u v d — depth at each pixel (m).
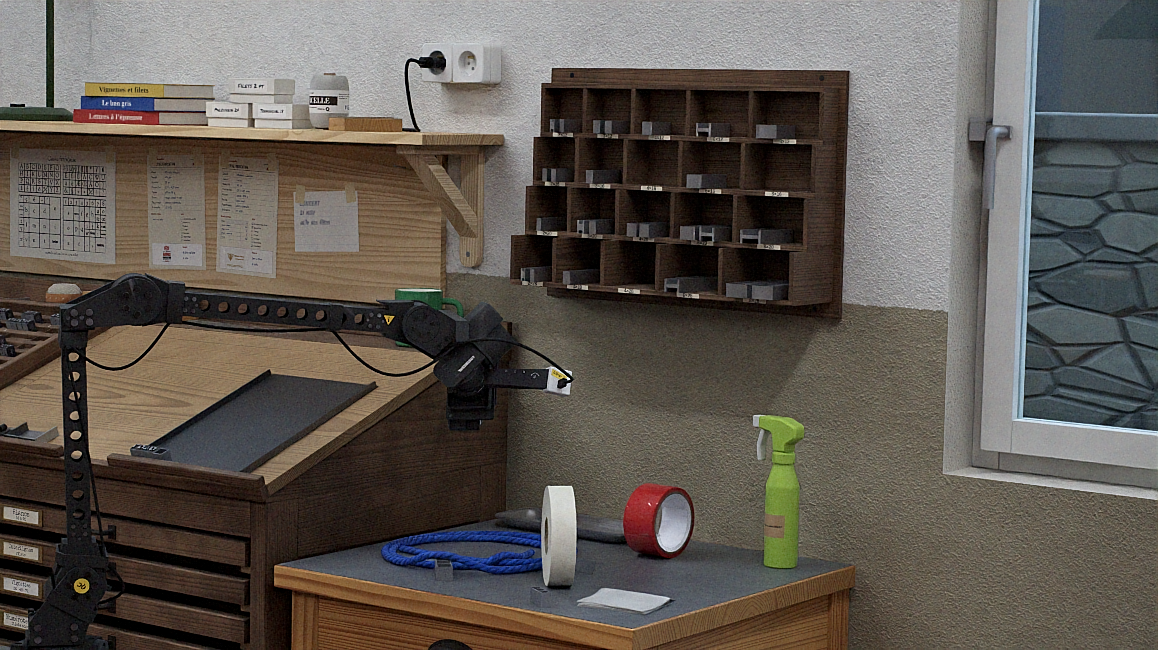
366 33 4.076
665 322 3.744
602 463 3.836
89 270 4.508
